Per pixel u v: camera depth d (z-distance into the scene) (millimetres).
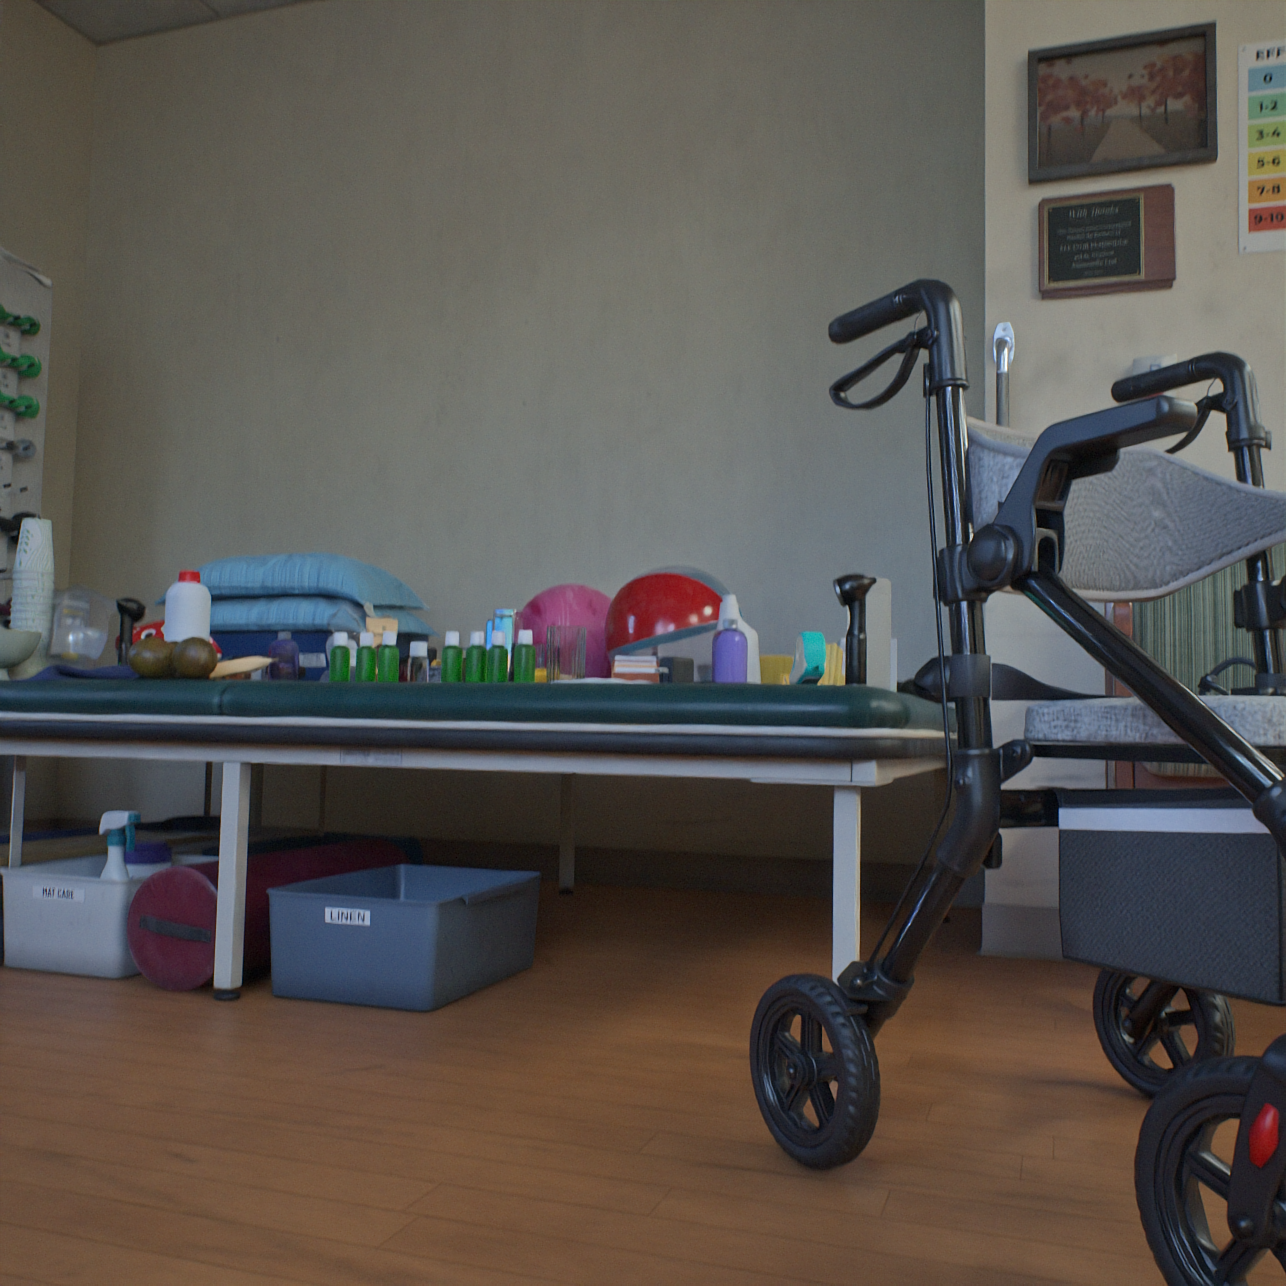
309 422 3977
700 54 3619
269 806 3918
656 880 3468
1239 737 897
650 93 3663
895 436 3343
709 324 3546
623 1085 1518
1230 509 1364
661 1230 1079
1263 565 1366
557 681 1853
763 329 3491
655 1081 1538
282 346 4034
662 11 3670
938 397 1185
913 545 3305
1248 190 2435
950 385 1177
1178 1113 908
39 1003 1893
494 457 3744
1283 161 2417
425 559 3797
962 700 1133
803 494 3416
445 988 1924
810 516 3405
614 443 3616
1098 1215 1133
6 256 3256
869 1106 1176
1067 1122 1406
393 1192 1155
